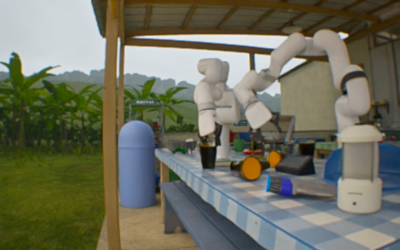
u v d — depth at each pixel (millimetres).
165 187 2175
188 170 1144
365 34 4554
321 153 2967
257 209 536
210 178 926
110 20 1818
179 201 1725
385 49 4163
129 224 2410
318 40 992
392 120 4069
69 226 2322
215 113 1136
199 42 4432
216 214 1432
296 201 579
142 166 3024
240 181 856
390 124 4090
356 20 4406
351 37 4906
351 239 339
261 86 1169
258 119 1089
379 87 4358
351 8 3944
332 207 507
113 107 1795
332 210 487
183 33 4388
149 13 3631
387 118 4187
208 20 4298
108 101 1789
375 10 3931
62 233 2129
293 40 1053
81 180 4747
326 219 439
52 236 2035
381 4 3720
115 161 1778
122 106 4055
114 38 1820
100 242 1947
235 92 1190
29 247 1755
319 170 999
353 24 4759
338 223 412
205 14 4026
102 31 4178
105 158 1762
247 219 554
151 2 3103
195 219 1352
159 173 3769
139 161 3013
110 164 1768
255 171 863
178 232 2227
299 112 6932
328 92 5796
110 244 1730
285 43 1074
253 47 4684
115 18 1828
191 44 4394
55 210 2792
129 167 2999
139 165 3010
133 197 2976
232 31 4618
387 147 663
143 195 3007
